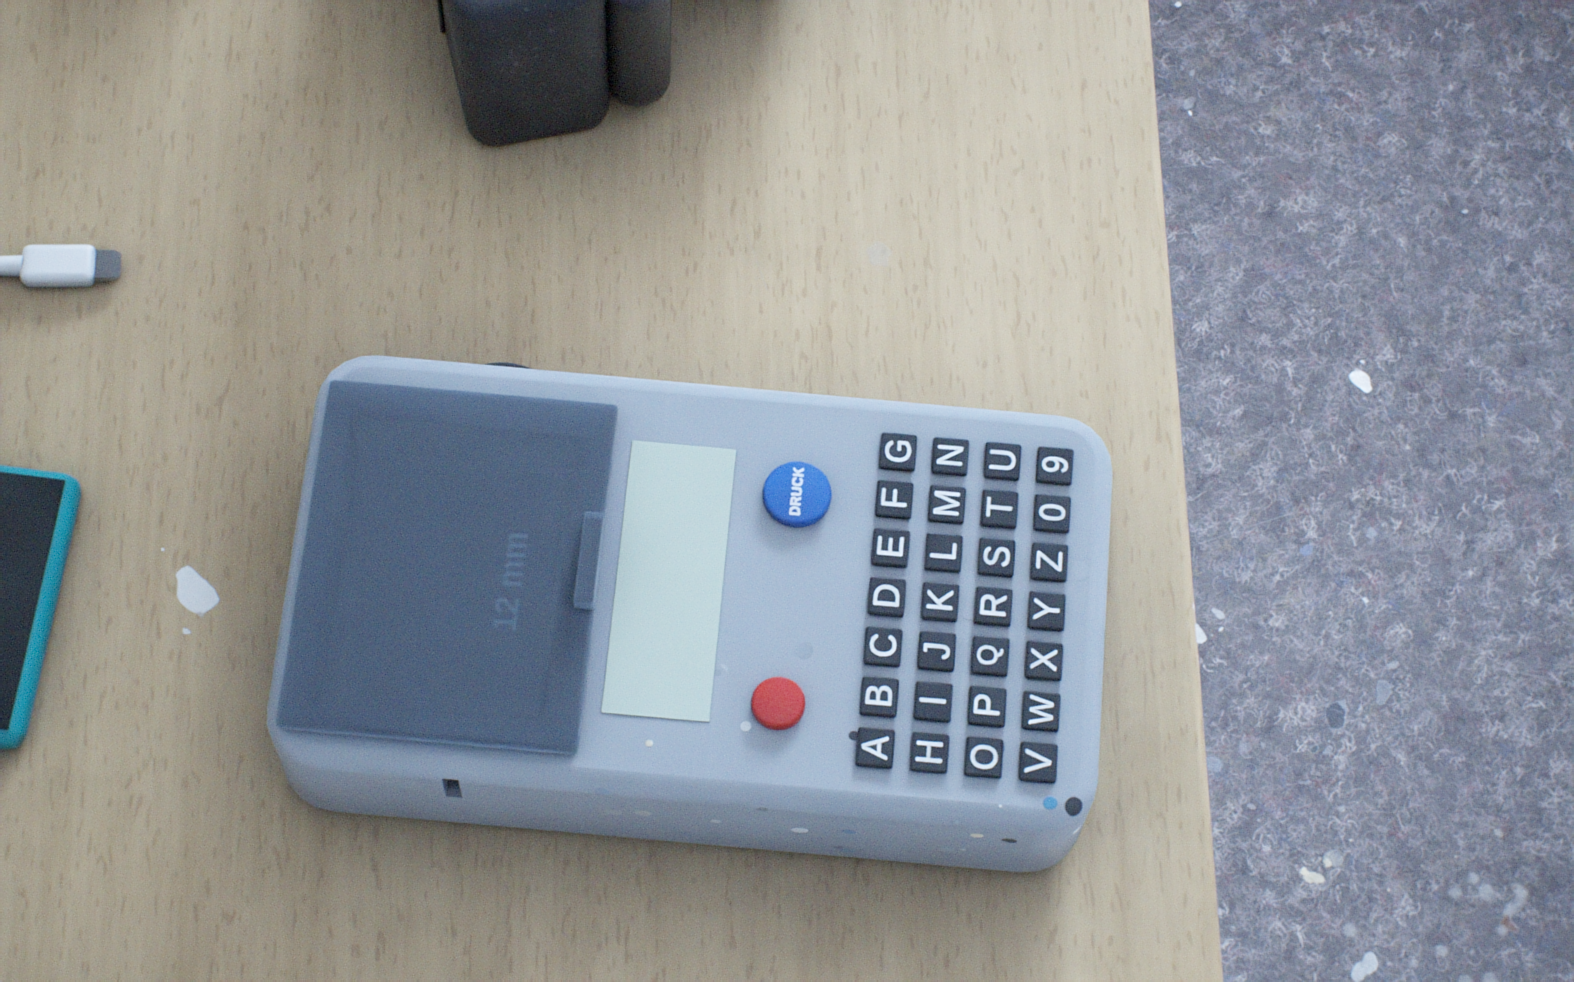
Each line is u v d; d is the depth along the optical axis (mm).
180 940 772
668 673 753
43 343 834
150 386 830
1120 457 832
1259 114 1725
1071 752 749
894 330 845
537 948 775
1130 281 853
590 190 858
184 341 836
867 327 845
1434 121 1728
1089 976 777
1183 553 823
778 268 851
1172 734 803
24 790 786
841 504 772
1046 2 887
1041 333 846
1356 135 1722
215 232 849
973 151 867
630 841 786
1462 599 1617
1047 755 747
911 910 782
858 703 752
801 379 838
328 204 853
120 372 832
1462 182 1713
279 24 875
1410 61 1742
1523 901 1556
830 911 781
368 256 848
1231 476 1640
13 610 793
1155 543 823
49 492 806
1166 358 844
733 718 750
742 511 771
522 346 839
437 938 775
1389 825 1568
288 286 843
